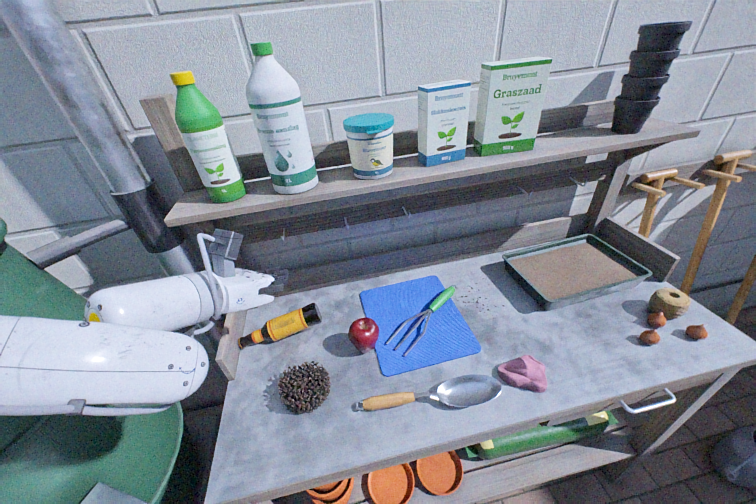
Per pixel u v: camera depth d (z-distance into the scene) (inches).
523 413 25.80
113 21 23.94
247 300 19.57
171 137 26.26
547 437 41.74
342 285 40.73
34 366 10.44
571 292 34.30
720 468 47.95
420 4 27.20
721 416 54.81
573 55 32.26
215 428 44.67
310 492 34.96
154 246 29.85
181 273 32.51
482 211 41.35
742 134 42.76
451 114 26.40
